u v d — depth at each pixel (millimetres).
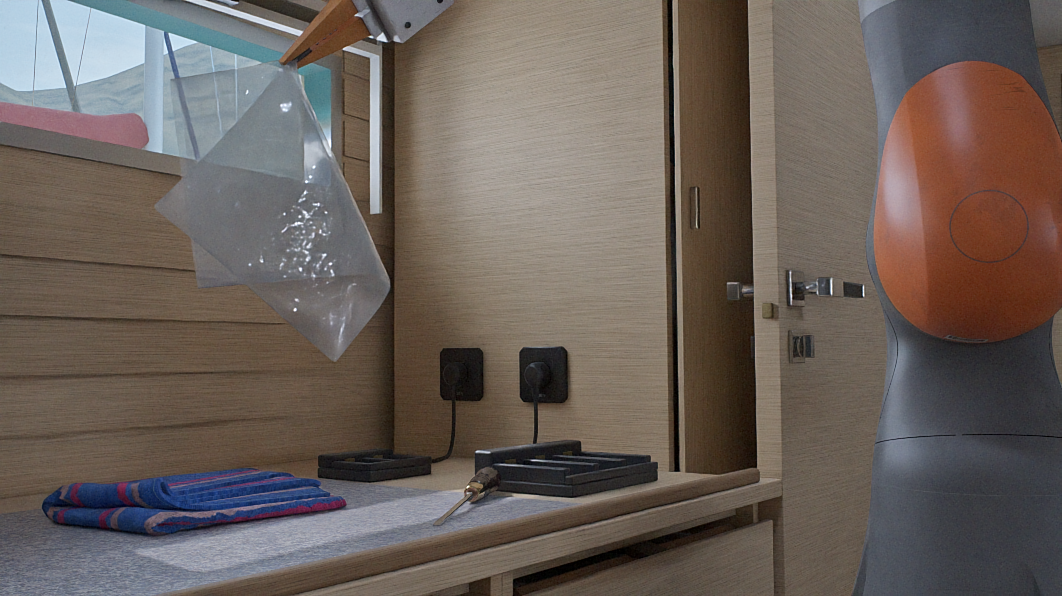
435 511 1077
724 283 1572
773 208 1377
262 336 1566
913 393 900
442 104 1740
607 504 1021
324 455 1385
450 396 1691
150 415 1388
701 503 1167
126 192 1377
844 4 1616
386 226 1829
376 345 1792
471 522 1004
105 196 1349
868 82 1692
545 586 1001
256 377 1560
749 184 1659
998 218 778
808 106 1478
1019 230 776
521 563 898
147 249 1395
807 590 1404
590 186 1560
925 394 891
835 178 1553
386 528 973
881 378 1684
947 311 816
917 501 843
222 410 1494
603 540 1003
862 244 1637
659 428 1474
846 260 1576
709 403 1517
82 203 1320
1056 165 801
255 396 1549
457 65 1724
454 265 1709
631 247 1514
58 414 1273
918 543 836
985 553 806
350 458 1401
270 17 1524
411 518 1032
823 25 1539
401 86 1797
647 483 1307
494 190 1667
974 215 784
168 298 1421
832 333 1517
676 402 1655
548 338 1593
